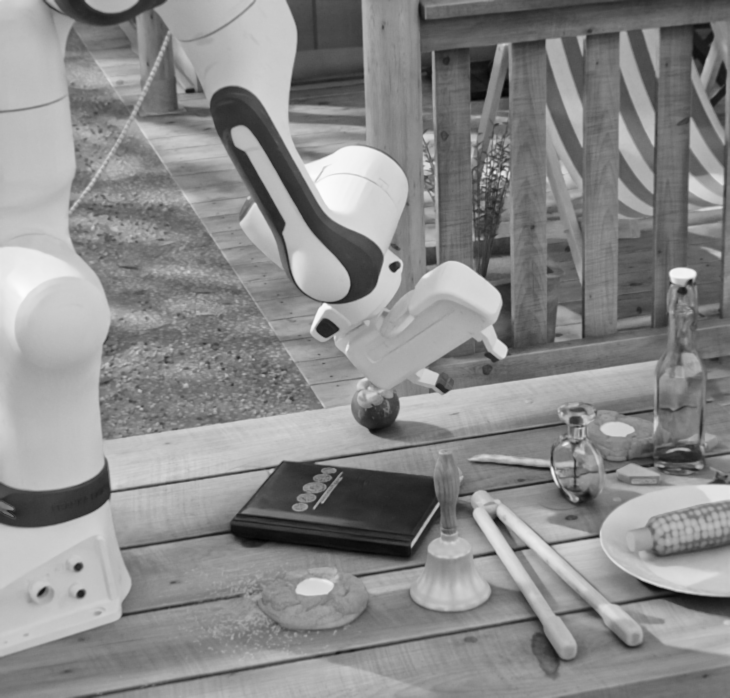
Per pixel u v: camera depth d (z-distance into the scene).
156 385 4.541
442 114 3.978
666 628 2.018
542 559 2.146
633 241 5.324
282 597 2.061
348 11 6.917
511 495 2.303
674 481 2.321
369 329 2.246
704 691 1.956
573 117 4.794
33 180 1.920
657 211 4.179
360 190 2.070
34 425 2.004
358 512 2.218
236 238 5.460
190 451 2.443
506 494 2.306
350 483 2.284
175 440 2.474
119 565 2.111
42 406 1.991
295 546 2.207
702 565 2.127
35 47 1.886
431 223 5.527
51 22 1.907
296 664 1.979
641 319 4.529
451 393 2.577
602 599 2.039
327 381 4.531
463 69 3.957
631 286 5.016
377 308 2.192
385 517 2.205
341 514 2.216
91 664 1.993
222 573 2.156
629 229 4.340
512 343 4.206
